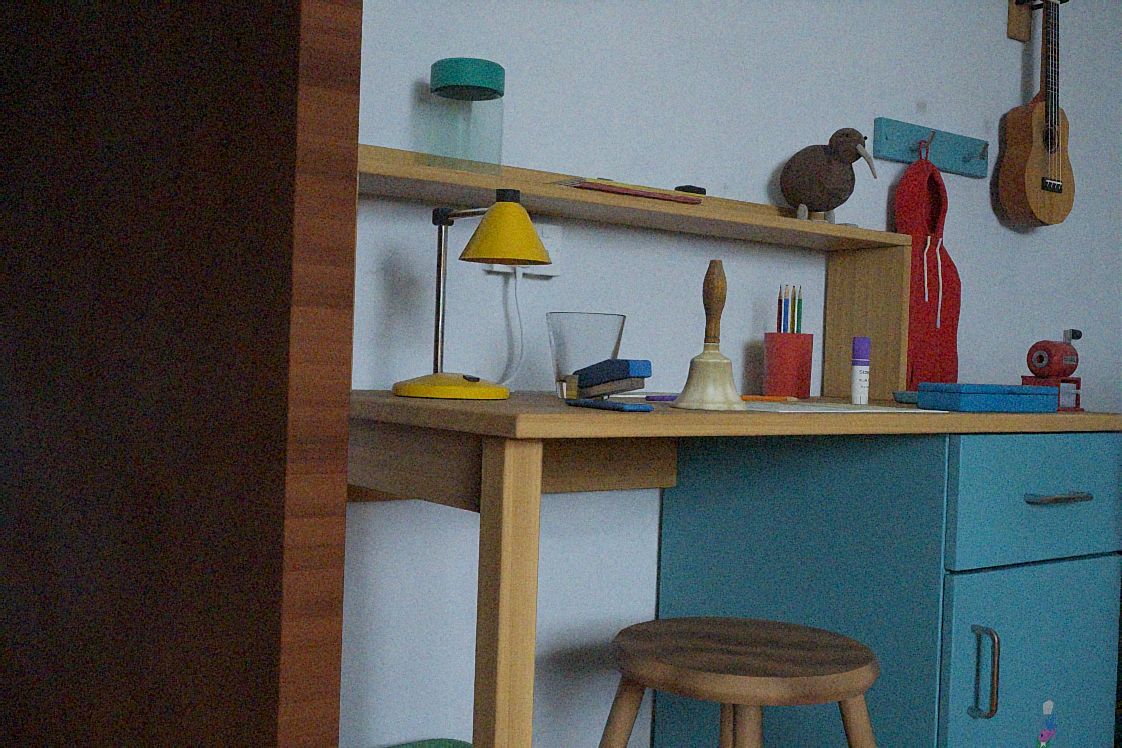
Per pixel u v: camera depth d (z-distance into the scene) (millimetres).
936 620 1458
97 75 918
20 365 1094
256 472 662
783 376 1857
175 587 761
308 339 636
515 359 1703
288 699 636
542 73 1714
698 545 1792
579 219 1762
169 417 775
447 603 1650
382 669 1593
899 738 1498
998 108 2369
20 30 1118
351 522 1559
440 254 1376
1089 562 1618
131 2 854
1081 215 2560
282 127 643
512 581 1090
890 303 1964
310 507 640
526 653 1102
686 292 1893
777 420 1228
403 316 1594
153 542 796
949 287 2166
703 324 1917
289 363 631
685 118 1879
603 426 1093
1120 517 1662
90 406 916
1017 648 1524
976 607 1468
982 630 1450
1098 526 1629
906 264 1947
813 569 1614
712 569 1767
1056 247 2507
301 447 636
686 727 1805
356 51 647
